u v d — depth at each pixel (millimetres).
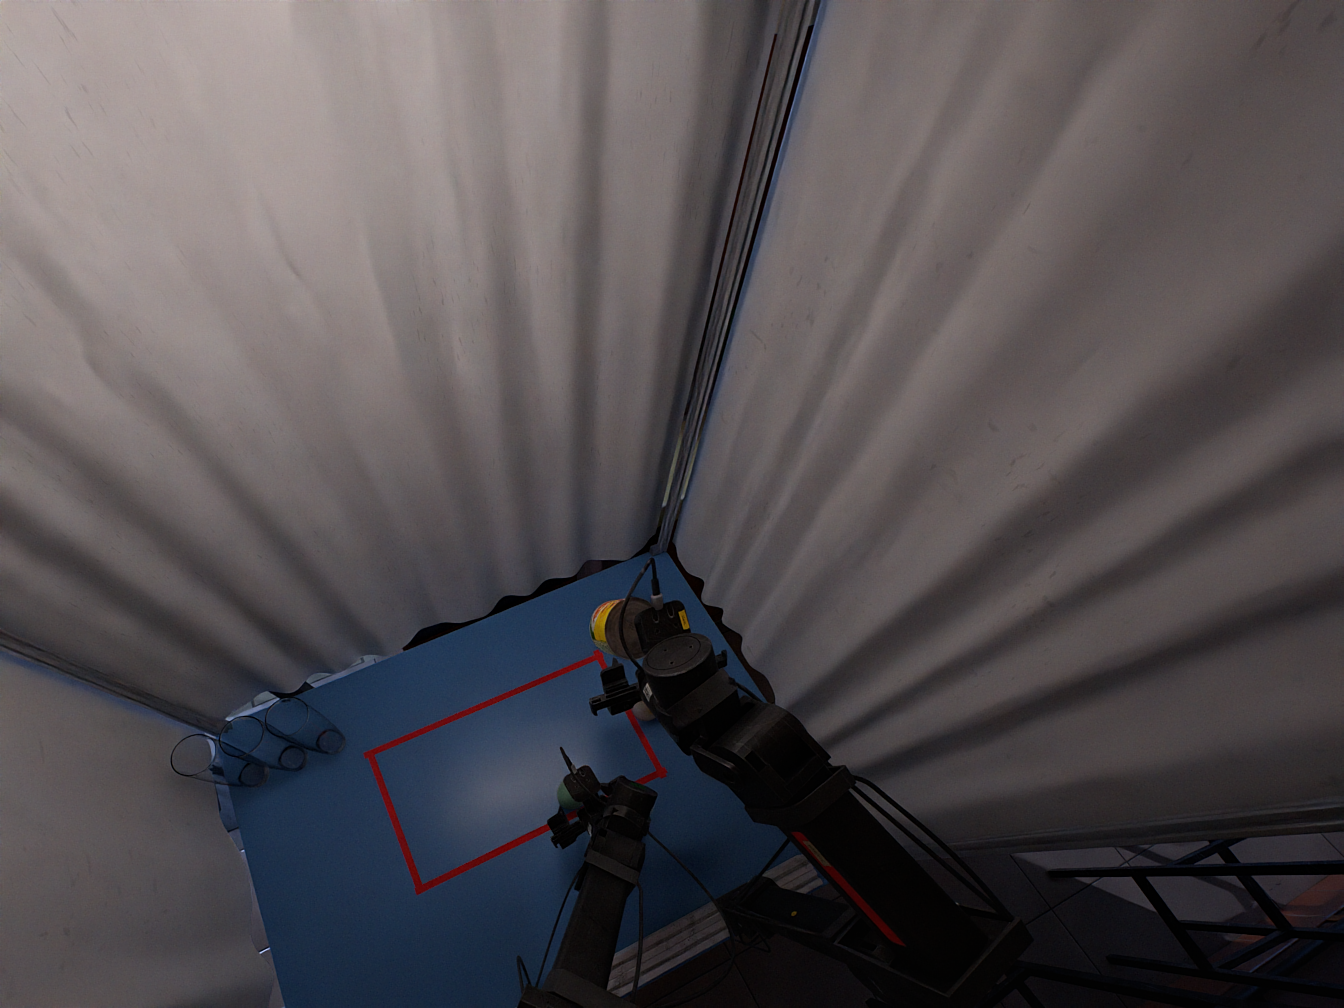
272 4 301
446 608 921
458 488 690
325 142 358
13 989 445
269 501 574
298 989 754
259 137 345
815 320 532
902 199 402
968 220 374
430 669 937
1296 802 331
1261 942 1358
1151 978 1566
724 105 446
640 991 1548
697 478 845
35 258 348
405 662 942
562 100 397
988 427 427
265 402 496
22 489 459
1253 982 1242
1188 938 1355
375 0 324
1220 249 283
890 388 491
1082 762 461
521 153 421
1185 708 380
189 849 714
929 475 489
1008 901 1642
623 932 784
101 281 368
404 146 387
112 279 370
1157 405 320
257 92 328
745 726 357
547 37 366
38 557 532
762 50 431
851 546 607
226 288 410
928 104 361
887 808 755
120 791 660
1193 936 1609
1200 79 262
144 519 537
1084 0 284
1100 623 406
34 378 397
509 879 810
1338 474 278
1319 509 286
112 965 543
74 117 309
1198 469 326
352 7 322
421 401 555
